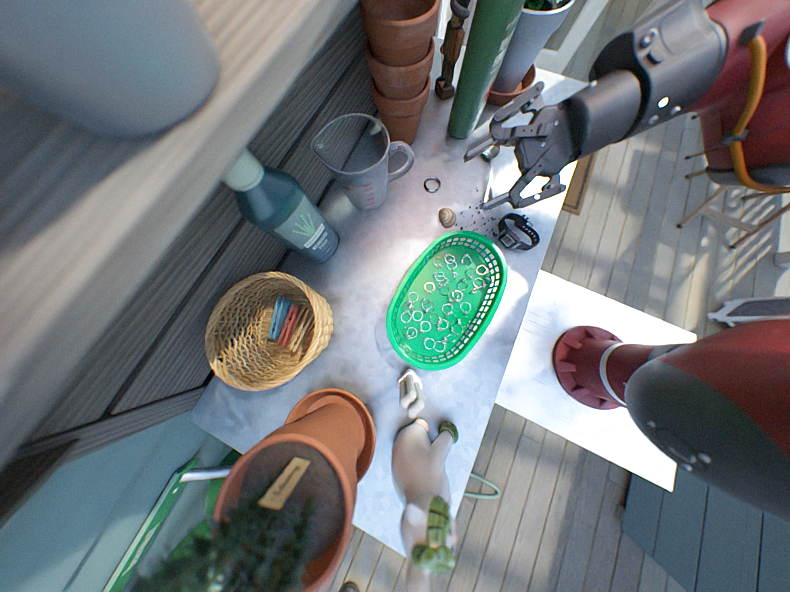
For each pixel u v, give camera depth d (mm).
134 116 88
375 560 935
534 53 349
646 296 1182
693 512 759
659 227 1269
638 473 422
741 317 1016
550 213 368
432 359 303
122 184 92
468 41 279
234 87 104
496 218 368
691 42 166
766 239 1238
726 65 166
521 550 933
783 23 150
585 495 974
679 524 776
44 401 88
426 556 145
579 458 1007
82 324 88
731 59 164
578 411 450
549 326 491
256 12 117
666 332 483
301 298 339
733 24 157
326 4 126
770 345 163
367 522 273
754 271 1196
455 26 332
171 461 382
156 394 252
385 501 278
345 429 236
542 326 491
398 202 380
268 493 152
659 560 783
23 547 233
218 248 245
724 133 201
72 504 259
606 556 922
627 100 186
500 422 1049
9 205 91
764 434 120
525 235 360
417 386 260
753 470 125
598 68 218
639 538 853
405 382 271
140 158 95
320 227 283
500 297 302
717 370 153
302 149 296
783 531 603
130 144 97
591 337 463
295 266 356
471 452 288
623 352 370
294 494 183
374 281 347
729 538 674
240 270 287
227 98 103
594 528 945
